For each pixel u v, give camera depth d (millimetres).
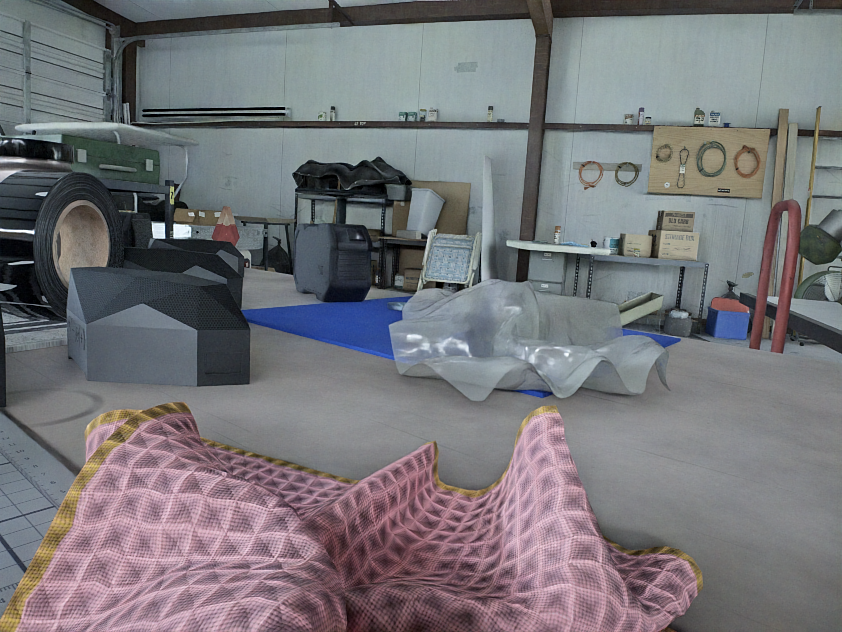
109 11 7829
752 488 259
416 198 6721
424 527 190
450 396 377
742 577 188
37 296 466
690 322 5644
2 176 599
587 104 6739
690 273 6615
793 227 1206
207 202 8514
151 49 8510
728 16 6170
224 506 136
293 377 397
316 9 7405
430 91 7291
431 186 7408
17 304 476
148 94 8615
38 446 248
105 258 551
